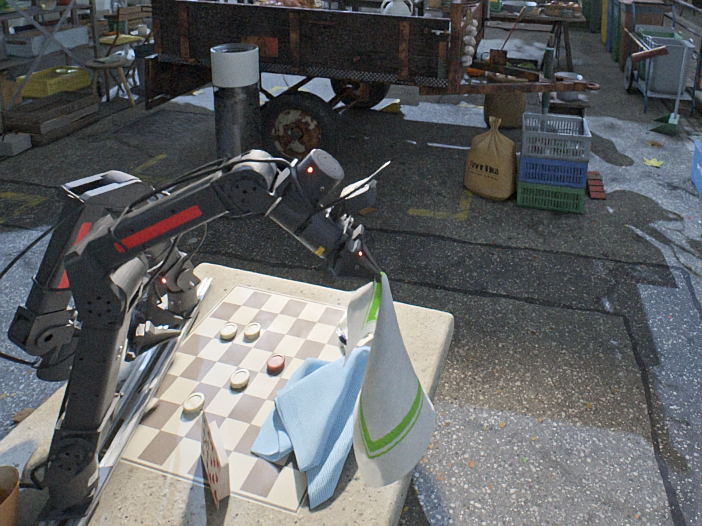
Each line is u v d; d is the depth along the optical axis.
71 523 0.732
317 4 3.572
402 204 2.996
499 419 1.699
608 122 4.501
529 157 2.952
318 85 5.139
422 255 2.536
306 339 1.100
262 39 2.982
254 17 2.964
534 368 1.906
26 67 5.258
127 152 3.482
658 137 4.213
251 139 2.765
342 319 1.160
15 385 1.736
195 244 2.534
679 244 2.734
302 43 2.952
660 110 4.909
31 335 0.838
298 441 0.861
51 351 0.885
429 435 0.776
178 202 0.682
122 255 0.681
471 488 1.484
